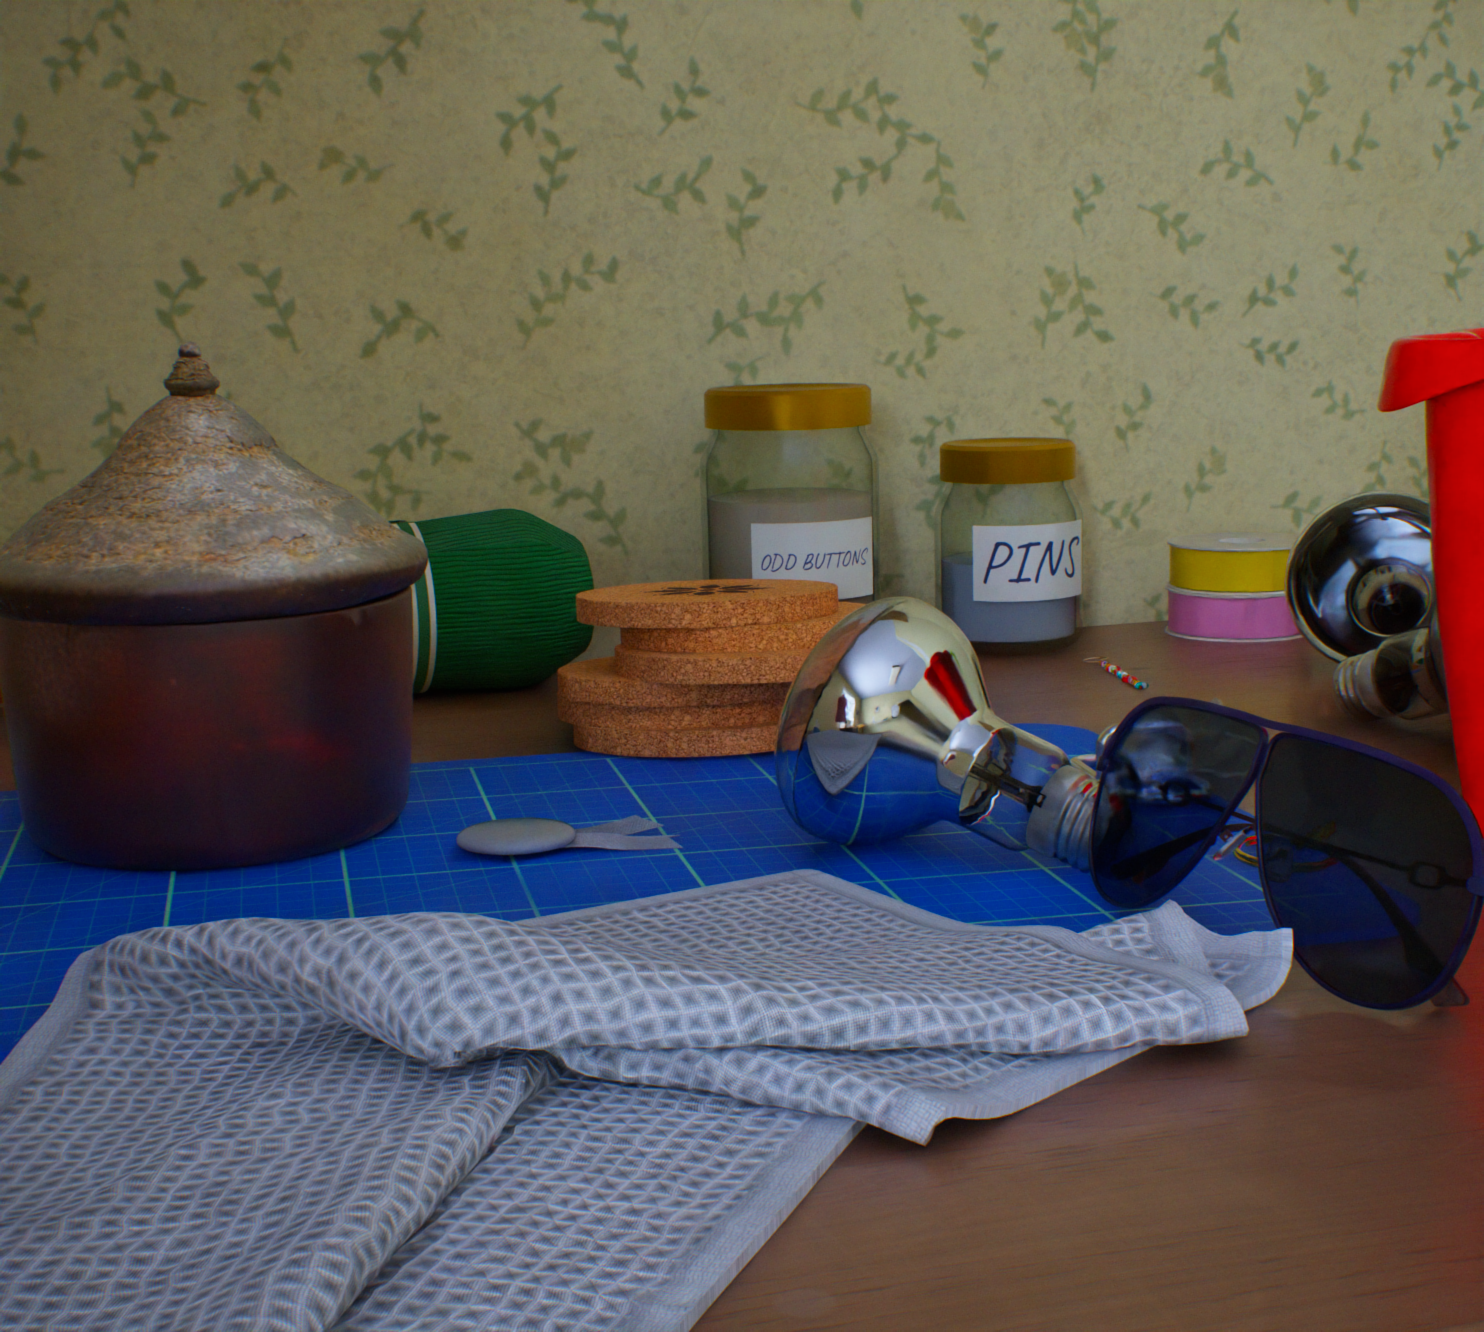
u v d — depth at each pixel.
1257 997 0.559
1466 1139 0.475
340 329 1.051
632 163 1.080
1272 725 0.590
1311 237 1.191
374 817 0.729
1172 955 0.566
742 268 1.103
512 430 1.082
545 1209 0.441
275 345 1.044
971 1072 0.502
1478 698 0.690
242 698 0.689
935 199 1.127
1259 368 1.194
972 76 1.124
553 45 1.061
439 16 1.044
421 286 1.059
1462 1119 0.486
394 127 1.045
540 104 1.063
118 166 1.013
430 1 1.042
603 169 1.076
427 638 0.982
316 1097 0.487
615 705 0.848
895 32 1.109
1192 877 0.668
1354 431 1.216
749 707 0.856
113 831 0.697
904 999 0.503
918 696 0.676
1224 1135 0.479
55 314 1.015
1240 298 1.184
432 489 1.075
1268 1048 0.531
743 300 1.106
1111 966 0.544
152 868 0.702
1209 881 0.663
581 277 1.081
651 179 1.084
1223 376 1.188
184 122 1.019
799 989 0.501
